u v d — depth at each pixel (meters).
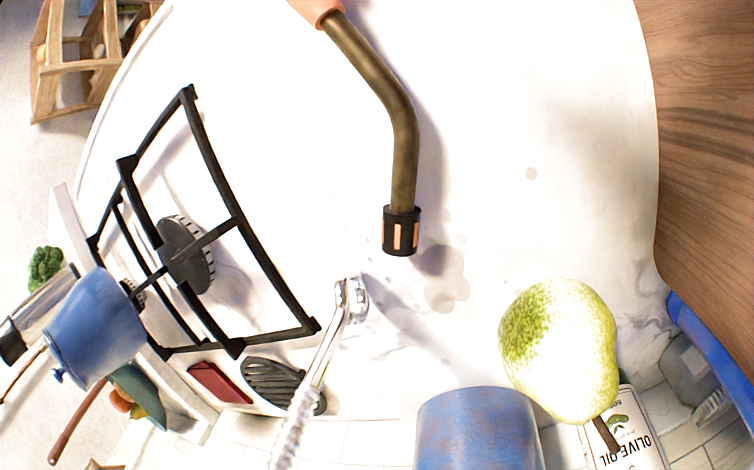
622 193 0.118
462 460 0.137
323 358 0.096
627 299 0.148
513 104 0.107
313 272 0.156
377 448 0.294
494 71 0.101
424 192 0.129
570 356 0.096
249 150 0.124
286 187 0.133
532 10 0.084
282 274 0.216
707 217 0.077
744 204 0.052
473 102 0.108
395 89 0.095
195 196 0.189
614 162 0.112
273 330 0.253
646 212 0.121
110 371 0.166
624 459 0.106
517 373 0.113
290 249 0.150
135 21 0.469
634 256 0.134
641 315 0.154
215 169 0.157
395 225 0.118
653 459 0.094
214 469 0.283
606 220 0.126
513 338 0.119
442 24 0.093
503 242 0.138
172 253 0.186
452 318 0.163
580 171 0.117
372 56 0.090
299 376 0.265
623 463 0.105
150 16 0.517
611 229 0.128
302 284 0.162
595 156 0.112
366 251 0.147
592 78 0.095
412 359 0.184
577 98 0.101
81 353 0.121
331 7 0.078
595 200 0.122
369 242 0.144
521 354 0.111
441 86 0.106
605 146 0.109
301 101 0.112
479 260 0.143
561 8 0.081
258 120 0.117
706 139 0.066
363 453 0.291
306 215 0.140
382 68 0.093
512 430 0.154
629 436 0.118
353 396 0.294
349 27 0.085
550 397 0.096
